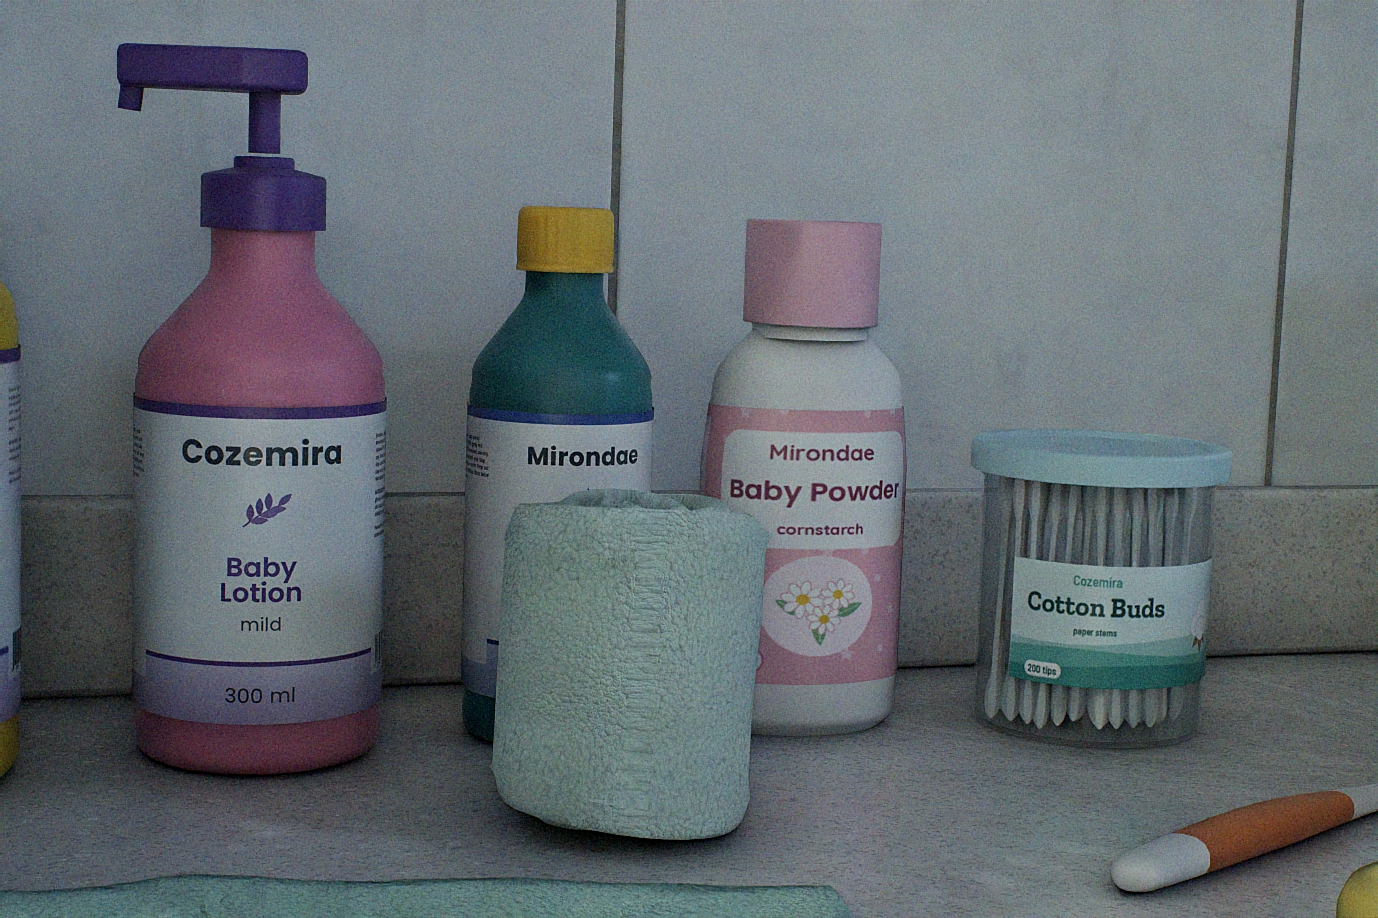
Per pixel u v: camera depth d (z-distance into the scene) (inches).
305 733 22.34
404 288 26.69
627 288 27.57
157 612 22.24
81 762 22.67
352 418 22.26
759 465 24.42
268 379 21.74
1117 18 29.22
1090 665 24.67
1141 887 19.30
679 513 19.83
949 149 28.71
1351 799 21.80
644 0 27.17
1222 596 30.12
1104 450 25.45
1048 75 29.01
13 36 24.93
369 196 26.42
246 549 21.86
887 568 25.04
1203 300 30.16
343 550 22.35
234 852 19.78
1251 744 25.26
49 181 25.25
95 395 25.72
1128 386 29.97
